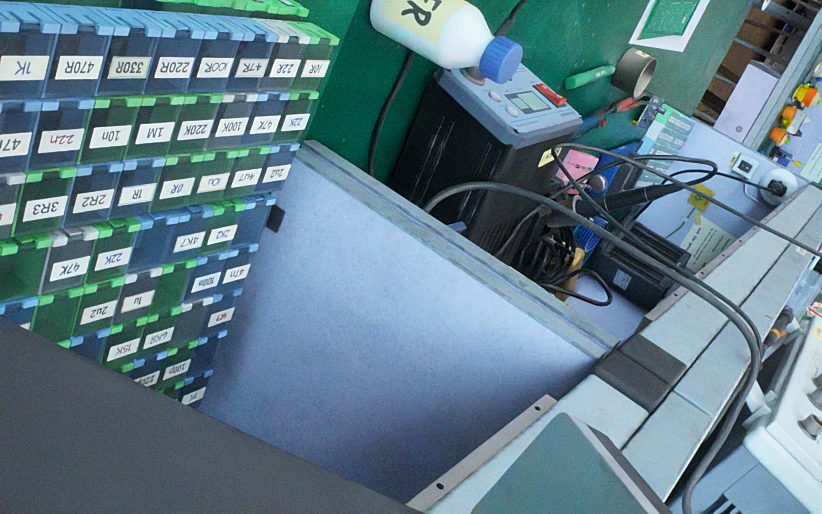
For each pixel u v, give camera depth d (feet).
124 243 1.338
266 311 2.028
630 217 5.539
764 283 2.569
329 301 1.924
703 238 5.542
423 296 1.792
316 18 1.738
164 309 1.512
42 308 1.329
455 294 1.751
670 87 4.616
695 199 5.456
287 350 2.013
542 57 2.910
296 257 1.954
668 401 1.557
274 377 2.048
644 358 1.661
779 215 3.701
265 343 2.046
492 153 2.242
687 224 5.587
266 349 2.047
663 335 1.848
